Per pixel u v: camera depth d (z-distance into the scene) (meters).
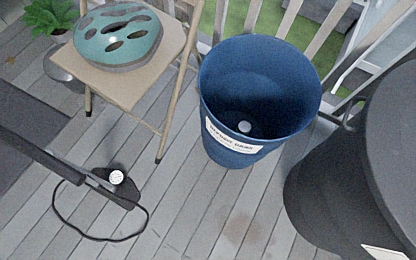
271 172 1.118
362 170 0.516
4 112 1.154
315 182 0.744
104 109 1.191
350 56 0.824
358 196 0.537
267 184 1.096
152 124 1.176
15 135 0.535
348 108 0.561
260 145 0.701
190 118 1.200
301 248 1.002
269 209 1.054
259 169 1.121
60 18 1.212
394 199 0.432
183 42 0.811
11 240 0.955
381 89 0.524
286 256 0.987
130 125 1.167
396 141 0.469
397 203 0.429
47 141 1.110
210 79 0.881
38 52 1.296
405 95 0.512
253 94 1.068
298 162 1.076
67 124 1.151
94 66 0.754
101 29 0.650
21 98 1.186
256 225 1.026
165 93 1.246
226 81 0.985
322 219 0.736
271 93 0.992
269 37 0.787
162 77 1.281
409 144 0.464
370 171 0.458
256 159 0.938
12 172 1.048
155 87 1.256
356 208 0.555
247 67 0.926
